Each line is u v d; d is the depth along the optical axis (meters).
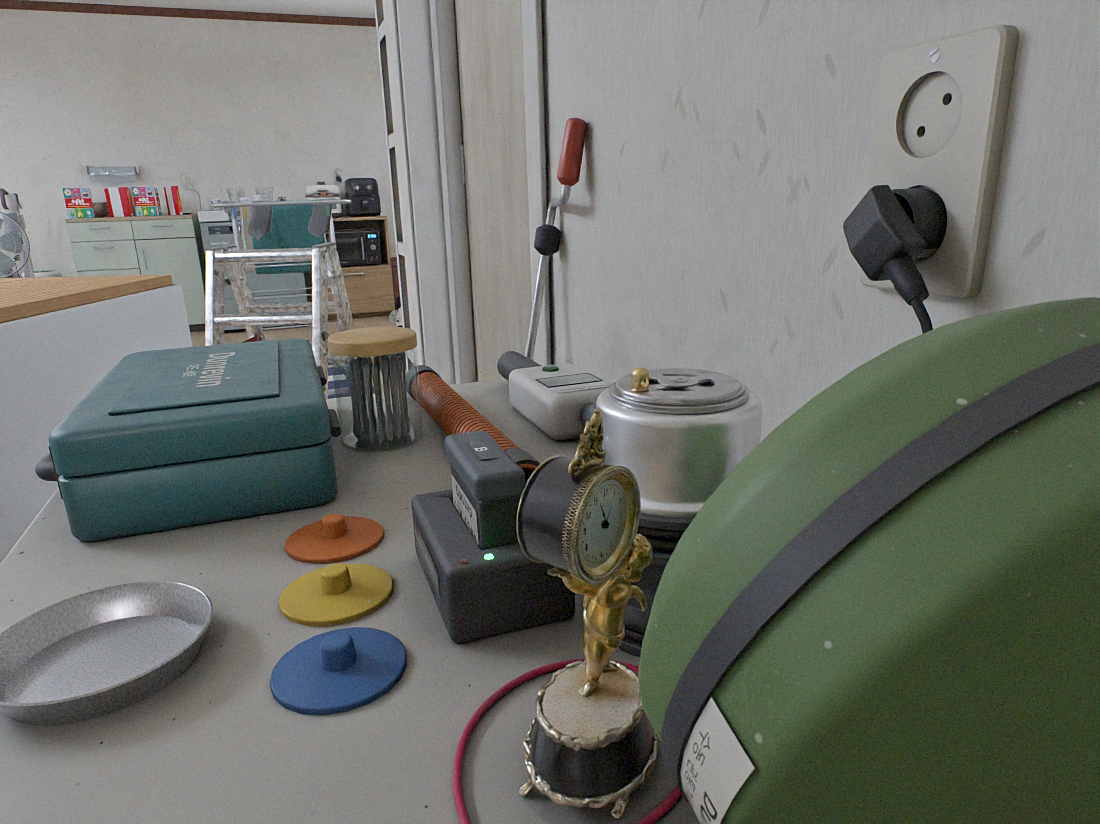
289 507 0.492
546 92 0.837
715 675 0.151
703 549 0.160
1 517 1.050
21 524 1.088
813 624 0.136
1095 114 0.289
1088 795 0.127
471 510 0.360
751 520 0.152
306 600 0.376
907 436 0.139
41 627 0.348
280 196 5.837
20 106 5.107
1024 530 0.121
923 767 0.130
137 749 0.282
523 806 0.251
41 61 5.080
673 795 0.249
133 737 0.289
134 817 0.251
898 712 0.127
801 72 0.442
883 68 0.373
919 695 0.126
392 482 0.541
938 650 0.123
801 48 0.439
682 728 0.164
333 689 0.307
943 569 0.124
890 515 0.133
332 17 5.583
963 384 0.141
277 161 5.762
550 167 0.856
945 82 0.344
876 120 0.381
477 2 1.597
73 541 0.460
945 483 0.131
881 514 0.133
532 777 0.247
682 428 0.298
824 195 0.437
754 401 0.319
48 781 0.268
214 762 0.274
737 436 0.305
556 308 0.898
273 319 2.619
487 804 0.252
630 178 0.669
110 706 0.300
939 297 0.369
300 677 0.316
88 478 0.444
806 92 0.440
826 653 0.133
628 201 0.679
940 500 0.130
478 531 0.354
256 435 0.471
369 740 0.283
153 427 0.449
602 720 0.248
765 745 0.141
